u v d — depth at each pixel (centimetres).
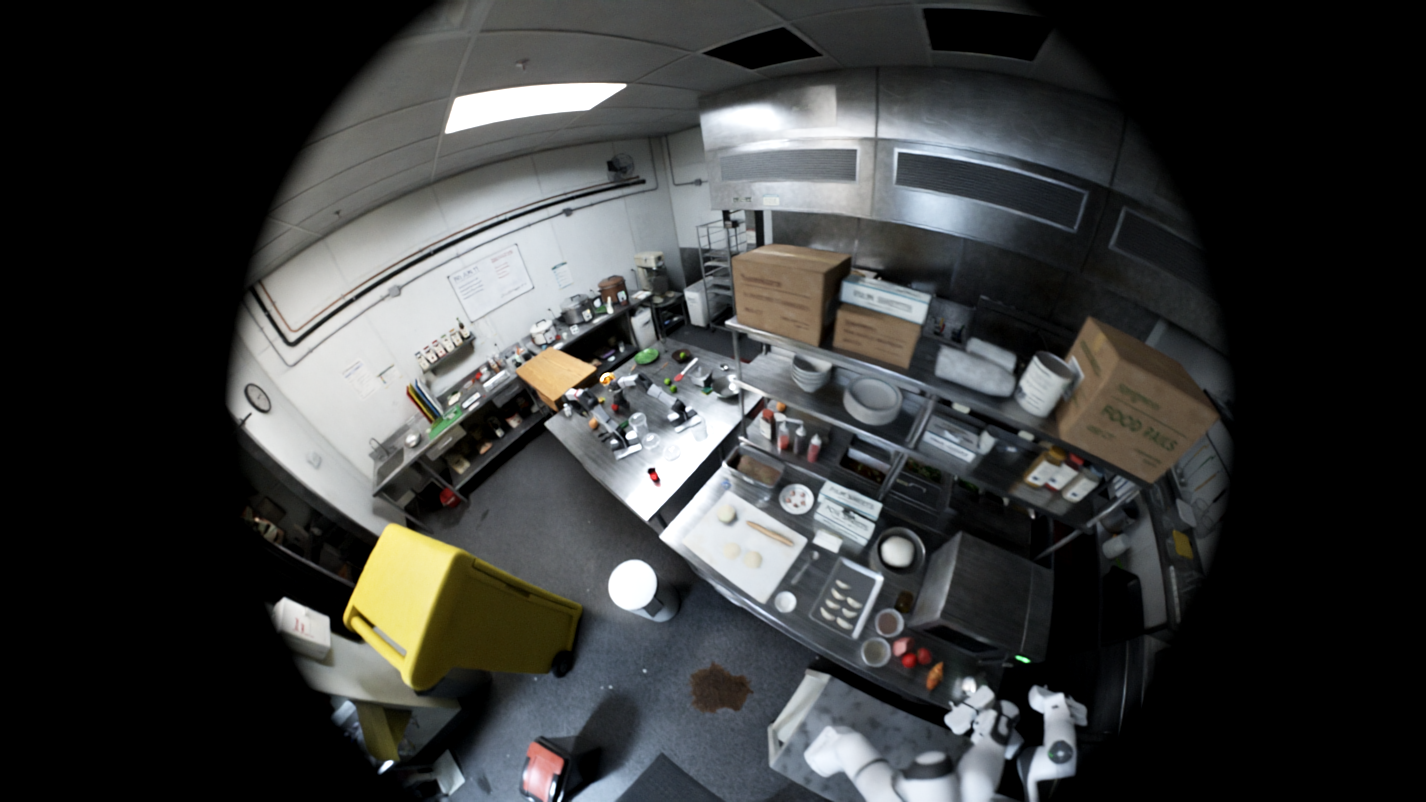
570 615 171.3
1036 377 68.9
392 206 144.2
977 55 63.8
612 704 135.5
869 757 45.1
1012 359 78.7
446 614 80.2
